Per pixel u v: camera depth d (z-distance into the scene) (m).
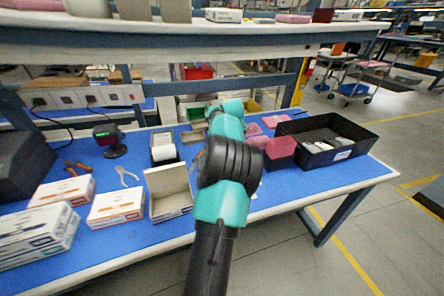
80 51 0.557
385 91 4.251
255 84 1.154
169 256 1.352
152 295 1.182
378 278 1.316
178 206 0.685
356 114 3.301
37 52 0.533
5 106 0.827
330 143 0.987
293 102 3.441
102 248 0.569
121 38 0.558
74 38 0.528
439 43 3.993
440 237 1.580
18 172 0.666
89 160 0.868
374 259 1.408
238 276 1.271
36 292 0.494
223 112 0.607
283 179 0.815
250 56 0.731
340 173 0.861
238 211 0.276
